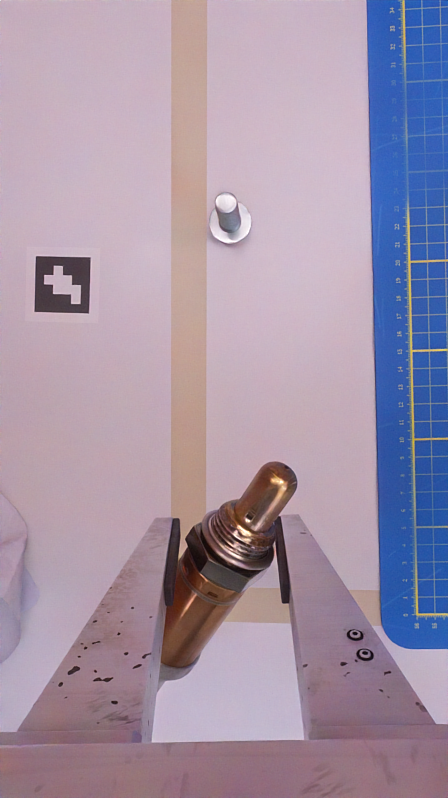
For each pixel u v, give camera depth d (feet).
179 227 1.281
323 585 0.554
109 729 0.418
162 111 1.278
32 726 0.422
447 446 1.255
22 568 1.250
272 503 0.588
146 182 1.284
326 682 0.451
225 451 1.289
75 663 0.475
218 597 0.617
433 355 1.252
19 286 1.304
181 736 1.309
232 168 1.273
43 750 0.332
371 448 1.272
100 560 1.309
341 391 1.273
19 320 1.306
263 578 1.291
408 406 1.258
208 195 1.277
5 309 1.307
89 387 1.301
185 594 0.625
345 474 1.276
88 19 1.282
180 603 0.629
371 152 1.249
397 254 1.251
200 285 1.282
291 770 0.318
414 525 1.263
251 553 0.601
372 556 1.278
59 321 1.301
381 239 1.252
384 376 1.259
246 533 0.596
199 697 1.305
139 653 0.483
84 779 0.317
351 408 1.272
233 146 1.272
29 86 1.292
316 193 1.265
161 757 0.327
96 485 1.306
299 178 1.266
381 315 1.256
